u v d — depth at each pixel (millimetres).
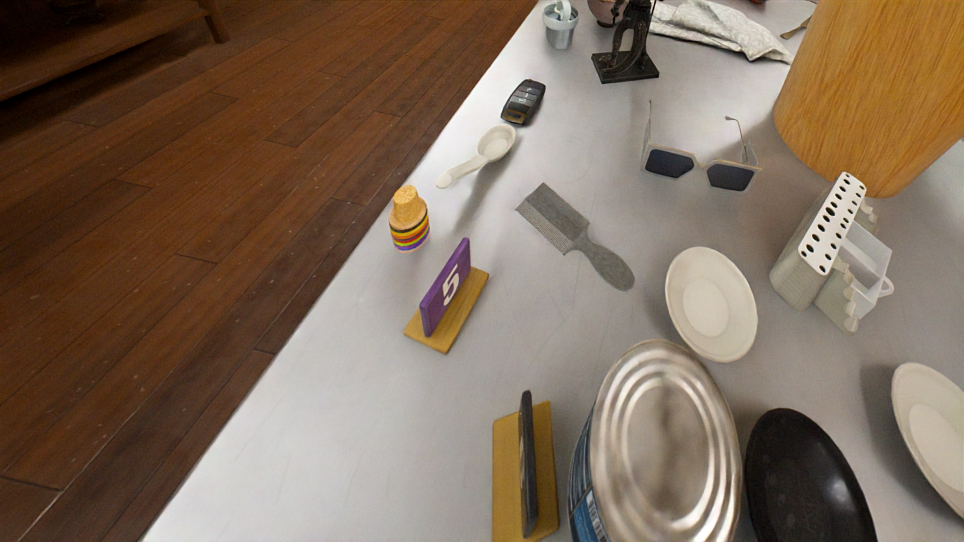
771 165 529
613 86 610
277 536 211
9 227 927
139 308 850
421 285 326
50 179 1033
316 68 1572
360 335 291
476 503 234
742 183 465
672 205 443
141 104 1277
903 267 433
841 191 437
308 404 255
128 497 647
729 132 571
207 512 213
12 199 977
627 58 607
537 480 243
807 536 245
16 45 1183
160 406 737
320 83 1508
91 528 617
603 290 351
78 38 1254
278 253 991
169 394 752
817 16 528
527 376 289
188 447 703
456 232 369
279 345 843
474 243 364
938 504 274
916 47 401
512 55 627
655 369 227
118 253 926
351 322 296
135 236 962
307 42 1695
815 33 523
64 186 1025
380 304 309
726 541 177
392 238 339
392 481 235
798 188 503
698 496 187
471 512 231
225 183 1114
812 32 533
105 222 974
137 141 1168
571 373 296
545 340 311
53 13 1326
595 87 599
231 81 1431
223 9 1774
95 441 688
